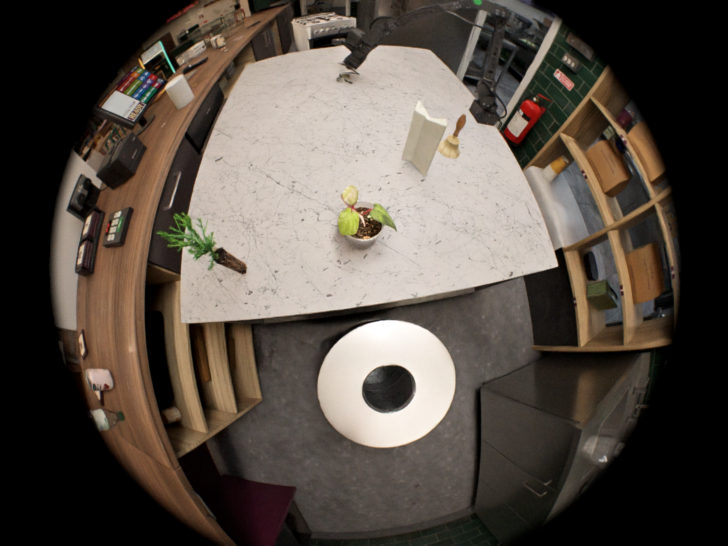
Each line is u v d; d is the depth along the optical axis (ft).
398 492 3.058
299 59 2.675
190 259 1.686
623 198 3.985
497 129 2.296
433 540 1.810
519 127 3.295
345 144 2.047
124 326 1.020
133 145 1.246
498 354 3.972
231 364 3.294
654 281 1.066
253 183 1.902
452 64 4.800
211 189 1.882
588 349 2.277
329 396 1.650
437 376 1.722
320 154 2.004
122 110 0.920
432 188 1.945
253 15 4.122
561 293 3.195
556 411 1.578
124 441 0.621
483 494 2.408
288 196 1.869
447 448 3.408
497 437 2.618
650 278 1.150
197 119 1.953
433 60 2.817
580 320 2.621
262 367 3.764
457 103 2.385
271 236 1.768
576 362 2.534
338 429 1.567
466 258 1.783
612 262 4.778
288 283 1.675
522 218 1.929
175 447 1.041
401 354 1.770
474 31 3.303
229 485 2.457
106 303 1.039
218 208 1.826
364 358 1.751
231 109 2.254
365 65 2.587
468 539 1.462
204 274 1.658
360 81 2.417
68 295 0.854
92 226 1.056
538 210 1.977
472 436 3.474
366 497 3.002
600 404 1.069
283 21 4.770
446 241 1.814
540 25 3.431
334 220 1.822
